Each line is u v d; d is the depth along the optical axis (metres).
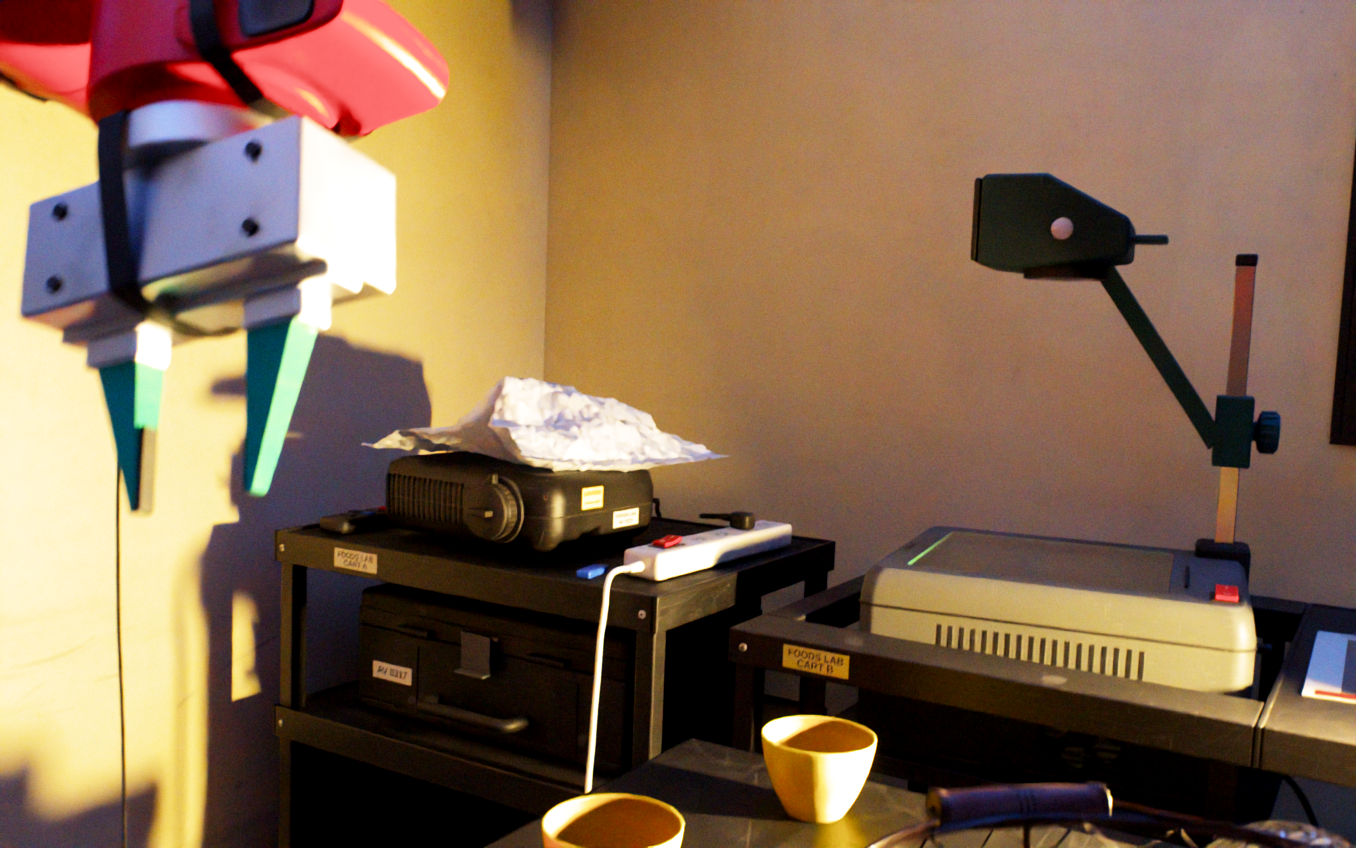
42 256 0.437
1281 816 1.628
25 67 0.493
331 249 0.403
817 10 1.912
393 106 0.449
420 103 0.448
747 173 1.996
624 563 1.383
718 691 1.586
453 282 2.018
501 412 1.442
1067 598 1.225
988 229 1.341
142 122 0.417
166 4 0.418
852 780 1.015
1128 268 1.689
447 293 2.008
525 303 2.184
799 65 1.934
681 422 2.093
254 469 0.403
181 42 0.413
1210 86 1.619
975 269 1.803
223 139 0.412
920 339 1.855
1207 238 1.632
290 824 1.617
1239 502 1.632
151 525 1.568
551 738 1.452
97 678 1.521
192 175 0.414
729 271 2.025
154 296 0.423
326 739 1.559
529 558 1.476
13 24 0.469
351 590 1.877
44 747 1.468
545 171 2.203
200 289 0.420
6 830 1.436
